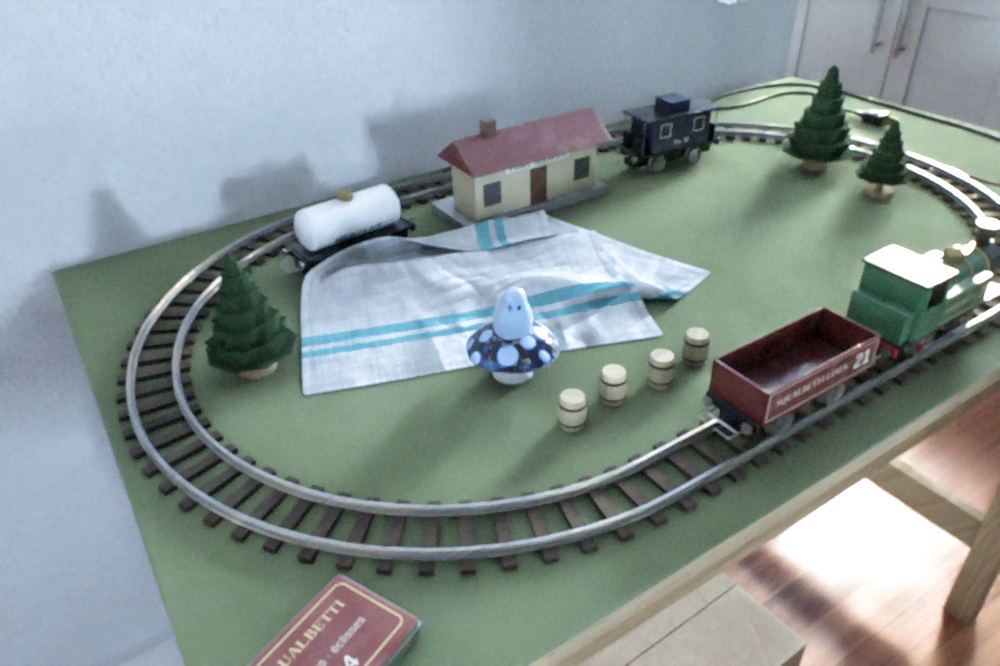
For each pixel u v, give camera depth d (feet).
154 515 1.704
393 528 1.634
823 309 1.945
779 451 1.806
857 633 4.044
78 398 3.004
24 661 3.414
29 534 3.150
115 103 2.608
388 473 1.793
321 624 1.391
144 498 1.748
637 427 1.904
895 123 2.860
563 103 3.663
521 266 2.581
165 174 2.803
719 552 1.611
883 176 2.903
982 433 5.304
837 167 3.252
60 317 2.827
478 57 3.297
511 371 1.959
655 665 3.251
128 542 3.432
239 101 2.831
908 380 2.020
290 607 1.493
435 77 3.228
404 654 1.386
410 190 3.138
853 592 4.256
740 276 2.510
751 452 1.773
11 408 2.879
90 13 2.452
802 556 4.472
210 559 1.597
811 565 4.417
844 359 1.784
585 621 1.448
